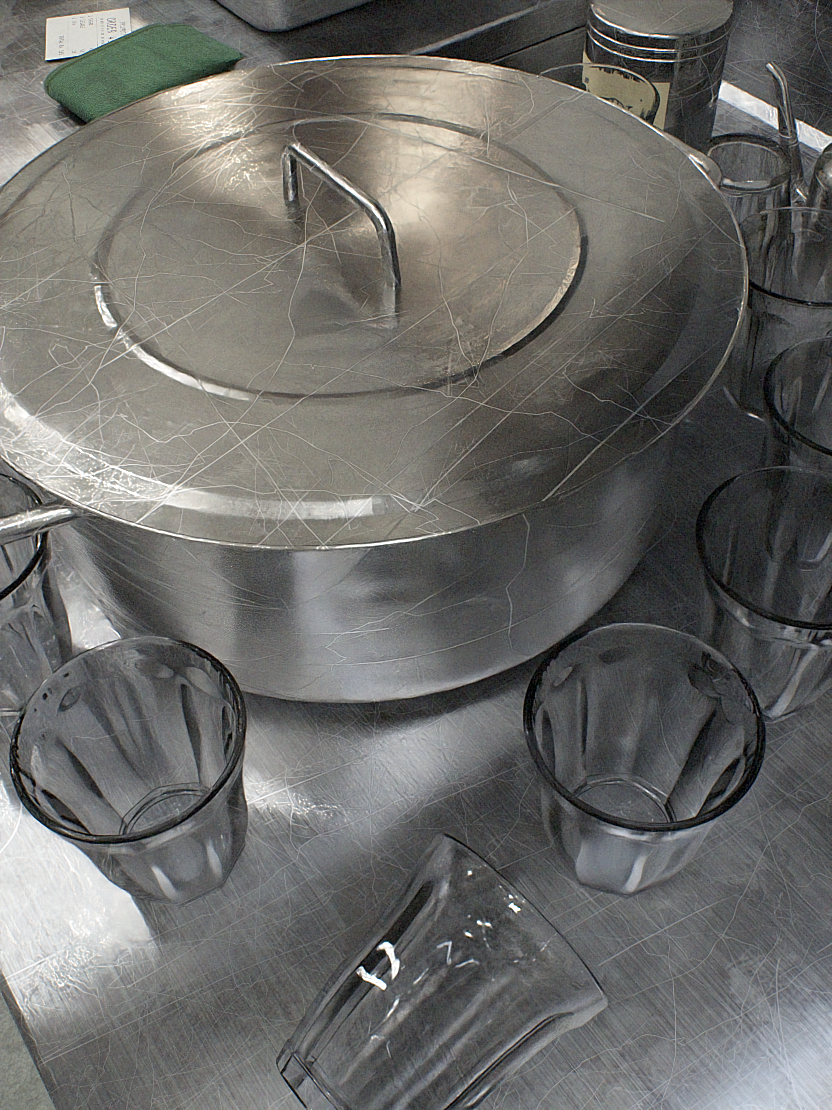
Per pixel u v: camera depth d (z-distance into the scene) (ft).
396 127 1.725
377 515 1.215
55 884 1.409
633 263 1.478
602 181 1.608
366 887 1.392
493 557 1.343
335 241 1.530
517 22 2.797
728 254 1.499
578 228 1.530
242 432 1.295
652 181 1.604
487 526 1.294
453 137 1.699
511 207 1.571
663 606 1.658
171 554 1.339
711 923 1.347
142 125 1.760
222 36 2.767
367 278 1.474
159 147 1.714
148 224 1.578
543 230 1.533
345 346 1.387
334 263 1.498
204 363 1.376
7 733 1.556
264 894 1.391
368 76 1.836
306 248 1.522
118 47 2.562
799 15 2.352
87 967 1.339
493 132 1.706
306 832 1.444
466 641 1.458
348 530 1.204
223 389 1.342
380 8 2.835
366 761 1.508
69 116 2.537
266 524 1.213
